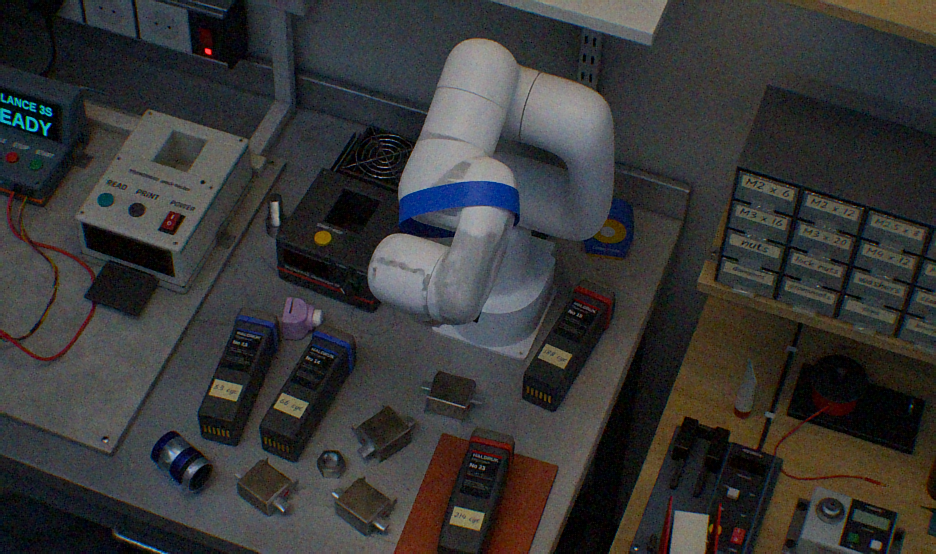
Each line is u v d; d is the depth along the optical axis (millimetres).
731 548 2214
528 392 2217
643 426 2848
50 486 2247
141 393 2214
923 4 1804
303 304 2276
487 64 1832
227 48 2458
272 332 2233
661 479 2313
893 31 1794
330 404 2226
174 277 2291
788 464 2350
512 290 2234
